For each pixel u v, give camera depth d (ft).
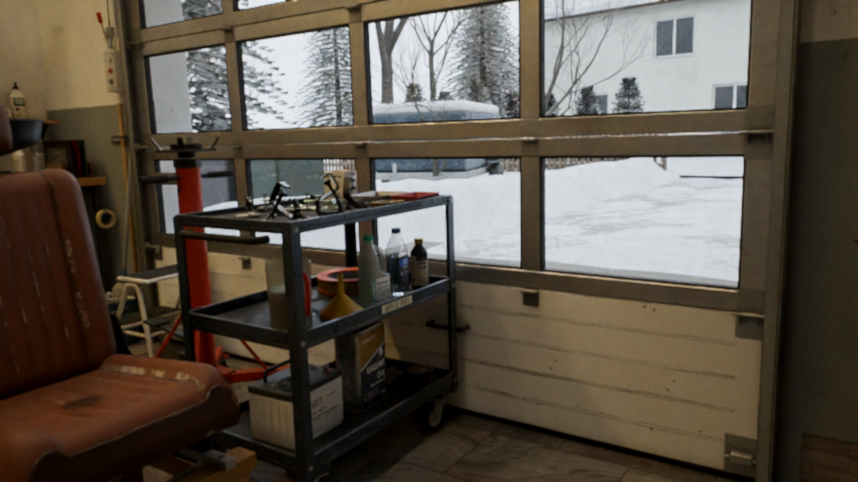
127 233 11.805
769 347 6.148
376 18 8.287
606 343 7.228
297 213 6.111
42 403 5.207
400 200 7.244
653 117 6.592
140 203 11.598
